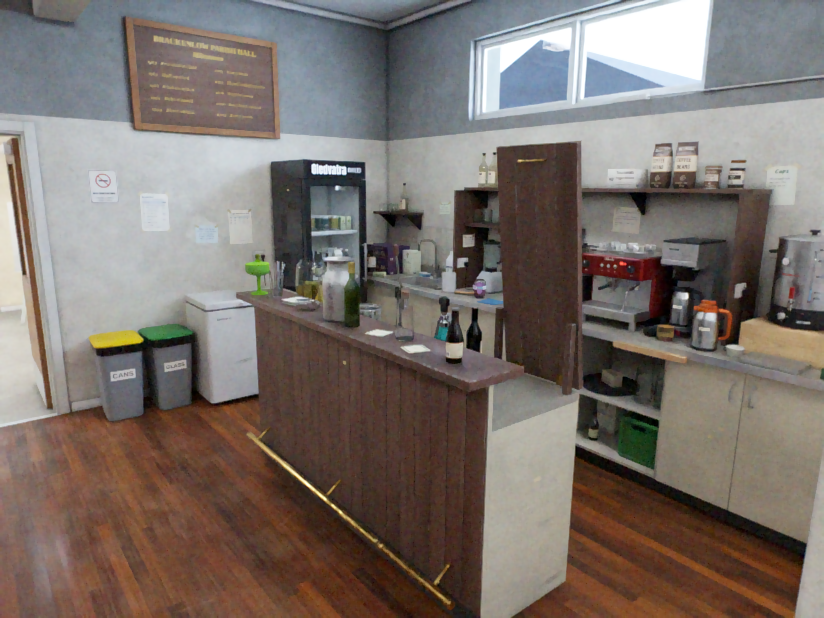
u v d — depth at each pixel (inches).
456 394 84.33
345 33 210.06
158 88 173.50
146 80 171.11
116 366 164.15
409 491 97.13
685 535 114.48
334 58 208.99
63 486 130.89
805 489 104.50
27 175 157.45
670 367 122.08
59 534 112.89
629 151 148.55
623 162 150.25
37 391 190.96
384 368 98.53
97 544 109.86
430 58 203.64
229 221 194.76
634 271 130.97
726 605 95.24
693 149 130.66
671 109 138.68
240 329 178.78
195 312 178.70
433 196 211.50
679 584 100.21
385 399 99.48
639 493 130.20
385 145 229.17
